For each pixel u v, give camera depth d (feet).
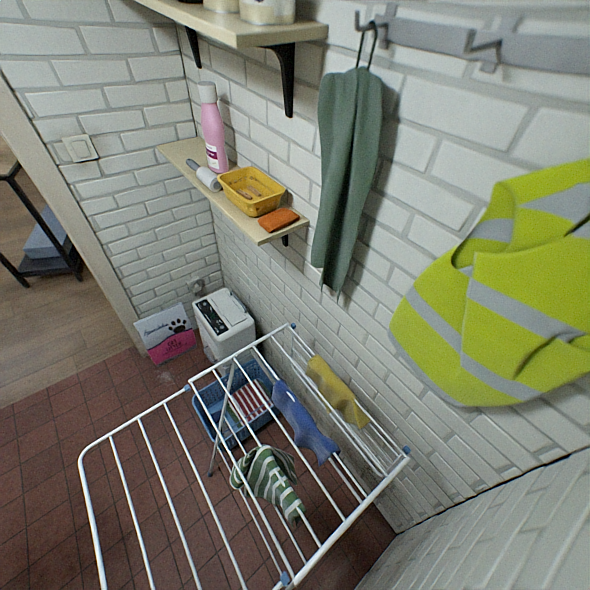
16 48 3.328
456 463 3.040
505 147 1.651
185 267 6.118
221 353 5.545
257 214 3.221
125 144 4.275
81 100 3.781
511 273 1.740
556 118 1.472
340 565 4.721
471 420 2.654
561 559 1.391
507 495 2.398
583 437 1.993
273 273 4.624
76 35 3.488
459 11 1.608
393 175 2.232
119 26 3.634
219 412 5.928
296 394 6.168
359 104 2.040
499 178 1.726
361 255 2.862
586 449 1.997
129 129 4.201
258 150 3.534
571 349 1.712
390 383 3.359
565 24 1.367
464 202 1.917
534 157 1.578
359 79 1.975
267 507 5.127
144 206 4.921
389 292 2.773
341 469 5.520
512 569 1.575
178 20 2.328
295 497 2.648
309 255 3.586
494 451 2.597
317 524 5.008
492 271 1.804
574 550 1.357
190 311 6.962
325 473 5.470
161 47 3.925
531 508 1.922
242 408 6.000
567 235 1.503
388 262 2.632
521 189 1.565
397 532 4.912
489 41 1.467
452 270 2.052
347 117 2.162
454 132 1.806
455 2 1.601
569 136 1.463
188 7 2.369
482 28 1.562
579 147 1.454
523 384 1.999
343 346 3.837
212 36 2.062
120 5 3.551
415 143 2.010
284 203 3.474
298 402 3.183
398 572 3.215
